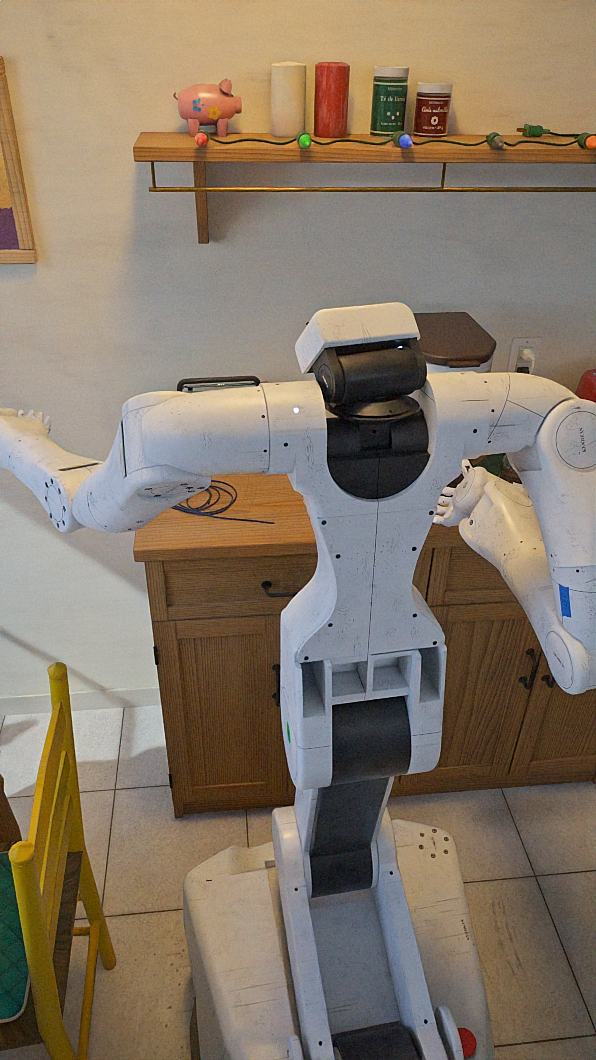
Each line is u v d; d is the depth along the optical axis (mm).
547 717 1879
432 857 1479
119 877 1831
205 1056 1312
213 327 1664
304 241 1582
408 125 1481
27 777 2065
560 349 1783
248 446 798
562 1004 1613
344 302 1664
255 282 1619
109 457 888
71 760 1269
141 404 827
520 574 1025
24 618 2059
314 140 1312
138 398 829
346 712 996
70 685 2215
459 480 1587
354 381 802
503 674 1774
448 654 1718
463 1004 1259
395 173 1527
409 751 1006
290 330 1687
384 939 1309
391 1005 1259
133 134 1438
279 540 1465
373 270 1632
